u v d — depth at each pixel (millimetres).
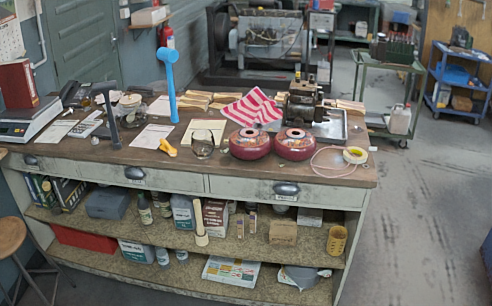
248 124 1450
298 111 1379
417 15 5469
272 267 1846
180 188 1324
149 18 2771
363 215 1245
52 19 1823
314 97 1339
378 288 1812
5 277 1573
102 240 1845
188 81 4349
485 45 3292
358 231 1294
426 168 2769
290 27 3985
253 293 1704
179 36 3910
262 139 1202
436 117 3510
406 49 2537
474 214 2250
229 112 1545
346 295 1794
